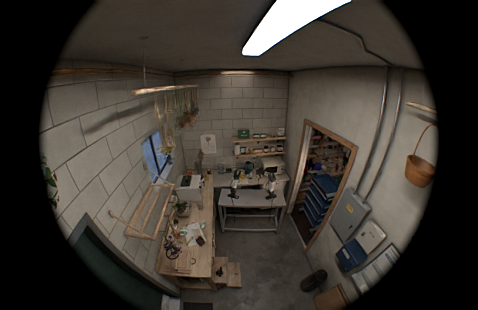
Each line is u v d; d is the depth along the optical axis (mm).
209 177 2808
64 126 401
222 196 2342
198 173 2804
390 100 719
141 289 759
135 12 279
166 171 1994
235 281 1421
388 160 772
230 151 2990
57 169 336
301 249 2026
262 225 2649
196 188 2062
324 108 1647
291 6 254
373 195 895
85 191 517
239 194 2391
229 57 1345
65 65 339
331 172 2803
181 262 1128
